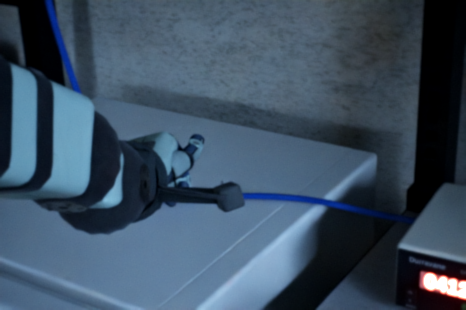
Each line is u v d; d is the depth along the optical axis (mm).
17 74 412
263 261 928
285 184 1086
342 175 1105
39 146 425
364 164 1139
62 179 452
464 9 1015
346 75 1257
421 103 1054
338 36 1241
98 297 862
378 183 1295
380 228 1323
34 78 429
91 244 957
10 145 397
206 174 1123
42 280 905
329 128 1308
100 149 500
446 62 1017
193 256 925
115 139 517
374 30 1206
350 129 1288
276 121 1359
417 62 1187
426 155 1119
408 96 1214
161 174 651
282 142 1216
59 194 472
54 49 1433
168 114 1339
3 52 1666
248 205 1034
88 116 485
